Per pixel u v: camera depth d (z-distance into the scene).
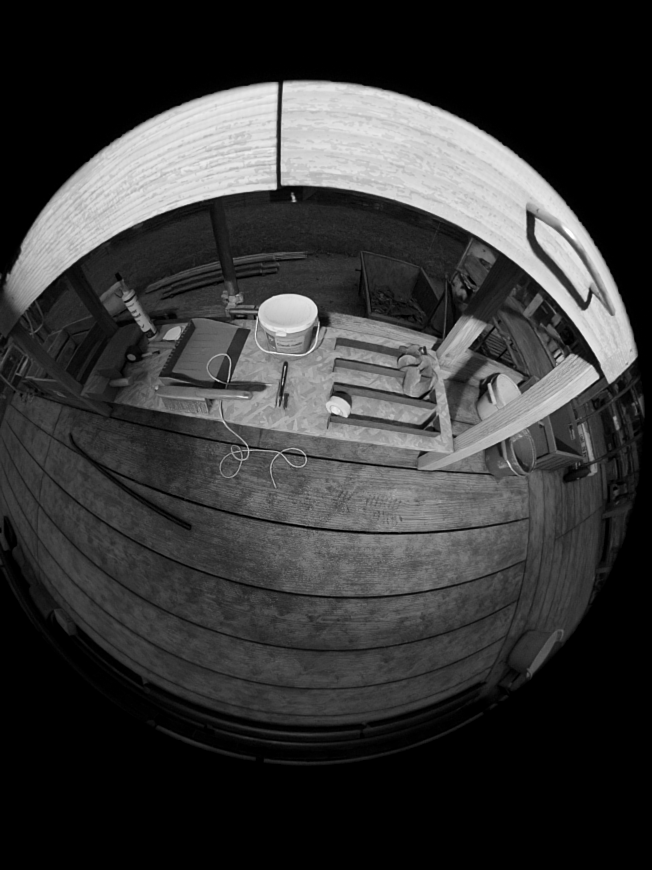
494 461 0.644
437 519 0.617
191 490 0.631
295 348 0.526
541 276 0.058
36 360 0.267
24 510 0.386
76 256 0.070
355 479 0.673
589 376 0.102
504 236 0.054
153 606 0.432
